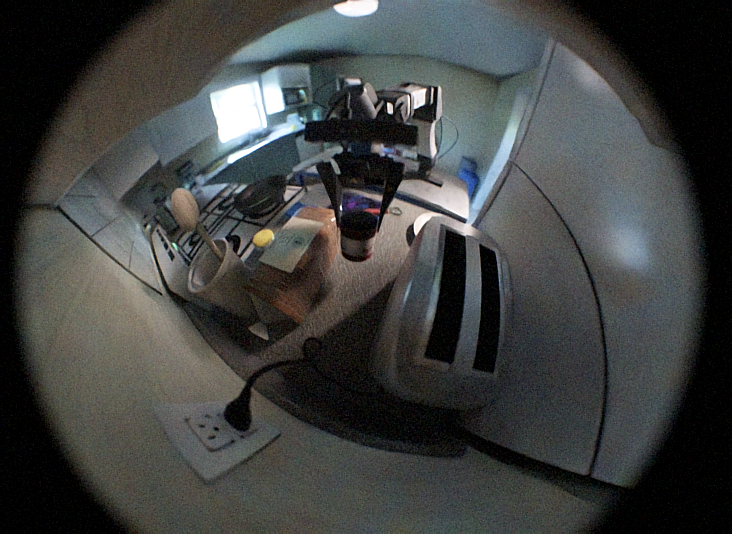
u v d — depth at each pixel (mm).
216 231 541
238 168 1206
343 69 1183
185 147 556
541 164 125
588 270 53
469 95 979
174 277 195
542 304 139
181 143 483
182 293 220
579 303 63
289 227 296
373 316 332
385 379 129
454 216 513
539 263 163
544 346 108
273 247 272
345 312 336
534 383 95
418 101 198
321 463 78
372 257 405
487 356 128
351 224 249
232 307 261
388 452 128
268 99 1110
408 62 834
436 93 189
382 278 376
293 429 124
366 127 119
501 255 178
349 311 337
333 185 209
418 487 52
